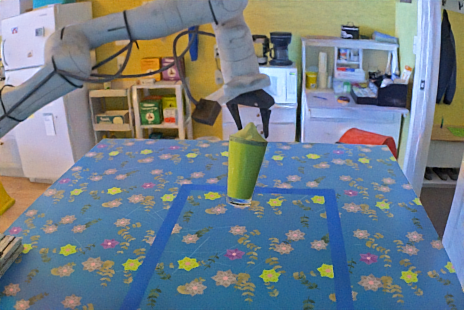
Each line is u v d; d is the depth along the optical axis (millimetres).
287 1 2910
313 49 3026
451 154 2831
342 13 2883
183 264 918
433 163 2889
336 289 816
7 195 2844
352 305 765
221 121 3417
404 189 1224
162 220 1101
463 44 2787
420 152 2513
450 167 3056
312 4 2891
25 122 2919
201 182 1317
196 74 3269
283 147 1586
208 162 1467
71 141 2948
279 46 2827
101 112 3274
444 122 3111
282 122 2954
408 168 2591
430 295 759
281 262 916
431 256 888
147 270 896
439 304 727
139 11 628
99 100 3405
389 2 2776
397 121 2728
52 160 3031
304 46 2863
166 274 883
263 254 948
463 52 2817
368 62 2998
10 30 2591
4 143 3169
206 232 1043
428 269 844
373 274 852
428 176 3001
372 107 2490
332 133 2844
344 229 1032
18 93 610
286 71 2814
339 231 1024
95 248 974
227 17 650
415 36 2351
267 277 867
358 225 1046
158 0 636
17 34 2601
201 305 788
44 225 1070
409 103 2583
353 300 779
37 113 2867
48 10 2495
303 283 842
